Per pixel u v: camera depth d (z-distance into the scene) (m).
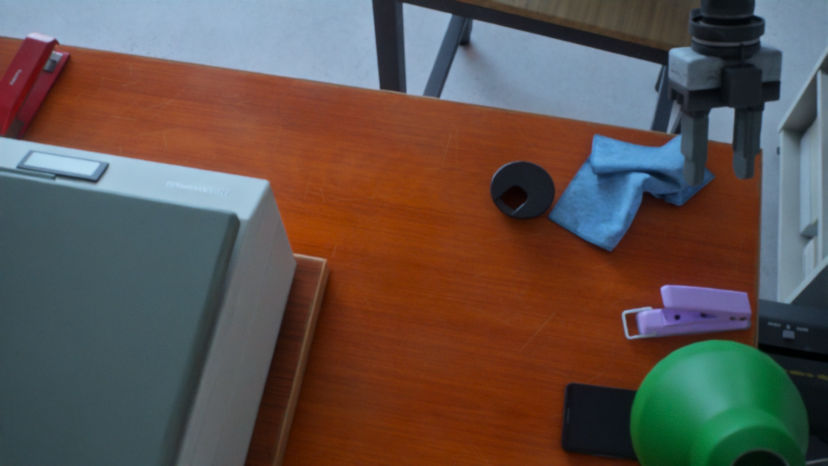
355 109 1.145
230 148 1.125
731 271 1.039
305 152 1.120
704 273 1.039
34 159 0.847
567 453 0.955
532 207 1.055
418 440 0.965
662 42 1.179
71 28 2.140
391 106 1.146
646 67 2.052
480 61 2.069
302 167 1.111
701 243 1.055
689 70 0.852
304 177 1.105
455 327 1.019
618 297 1.029
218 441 0.819
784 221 1.780
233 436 0.863
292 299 1.004
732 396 0.641
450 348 1.008
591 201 1.073
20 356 0.724
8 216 0.779
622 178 1.073
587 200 1.073
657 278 1.038
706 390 0.655
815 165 1.742
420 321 1.023
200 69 1.177
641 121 1.991
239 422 0.877
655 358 0.997
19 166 0.839
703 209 1.074
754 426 0.594
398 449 0.962
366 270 1.051
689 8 1.201
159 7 2.159
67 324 0.735
